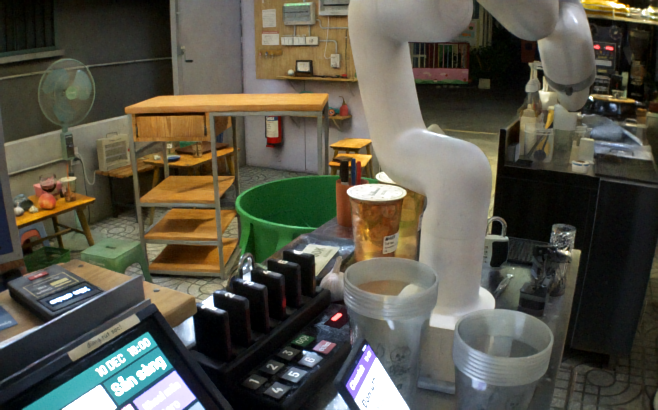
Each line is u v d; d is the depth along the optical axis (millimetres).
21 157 3317
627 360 2177
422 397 636
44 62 4266
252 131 5513
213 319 623
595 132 2551
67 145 3343
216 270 3048
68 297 505
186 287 2965
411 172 664
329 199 2198
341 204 1201
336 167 3839
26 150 3345
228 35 5077
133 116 2796
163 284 2996
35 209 2632
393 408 470
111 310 473
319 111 2724
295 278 749
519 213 2129
